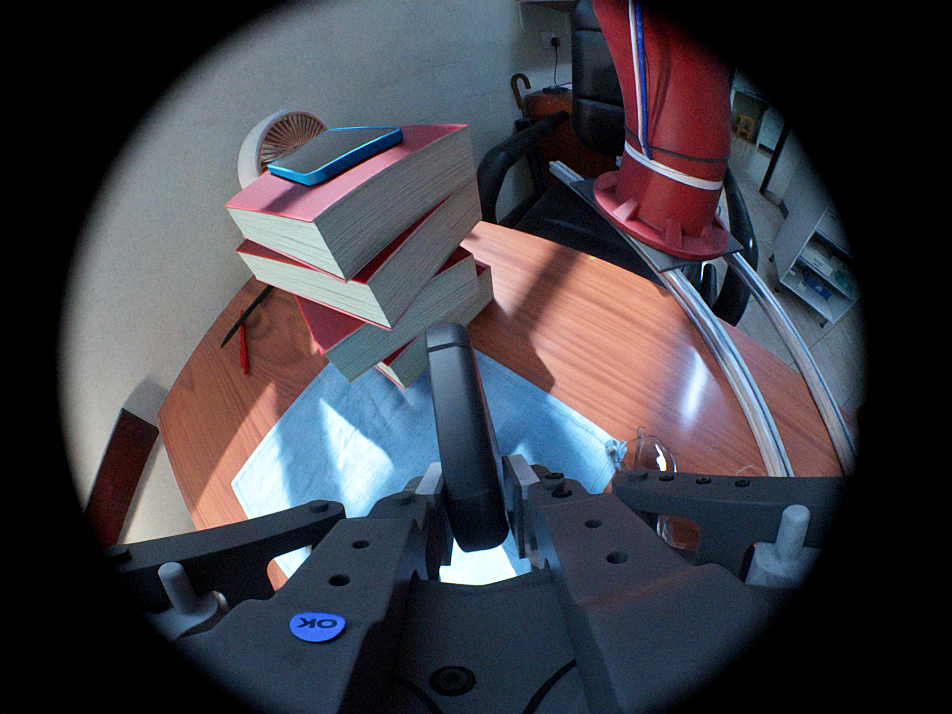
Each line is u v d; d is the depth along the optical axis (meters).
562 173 0.398
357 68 0.361
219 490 0.254
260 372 0.324
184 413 0.322
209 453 0.280
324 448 0.262
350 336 0.201
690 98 0.137
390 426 0.262
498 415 0.251
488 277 0.284
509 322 0.295
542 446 0.232
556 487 0.060
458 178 0.188
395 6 0.287
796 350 0.200
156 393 0.340
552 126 0.679
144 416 0.321
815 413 0.168
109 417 0.246
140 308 0.270
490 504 0.075
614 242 0.616
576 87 0.555
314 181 0.143
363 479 0.242
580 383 0.253
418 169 0.156
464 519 0.074
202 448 0.286
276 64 0.240
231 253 0.396
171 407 0.335
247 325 0.375
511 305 0.305
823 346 0.796
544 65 0.784
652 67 0.133
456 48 0.481
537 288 0.310
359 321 0.203
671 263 0.268
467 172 0.192
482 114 0.723
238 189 0.345
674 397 0.229
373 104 0.452
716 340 0.226
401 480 0.238
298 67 0.274
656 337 0.260
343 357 0.209
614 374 0.251
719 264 1.180
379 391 0.281
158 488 0.363
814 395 0.174
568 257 0.326
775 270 1.095
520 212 0.801
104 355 0.223
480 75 0.608
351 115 0.433
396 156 0.144
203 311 0.391
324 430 0.271
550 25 0.633
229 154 0.291
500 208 1.091
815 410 0.169
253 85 0.239
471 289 0.249
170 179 0.226
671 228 0.265
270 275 0.232
